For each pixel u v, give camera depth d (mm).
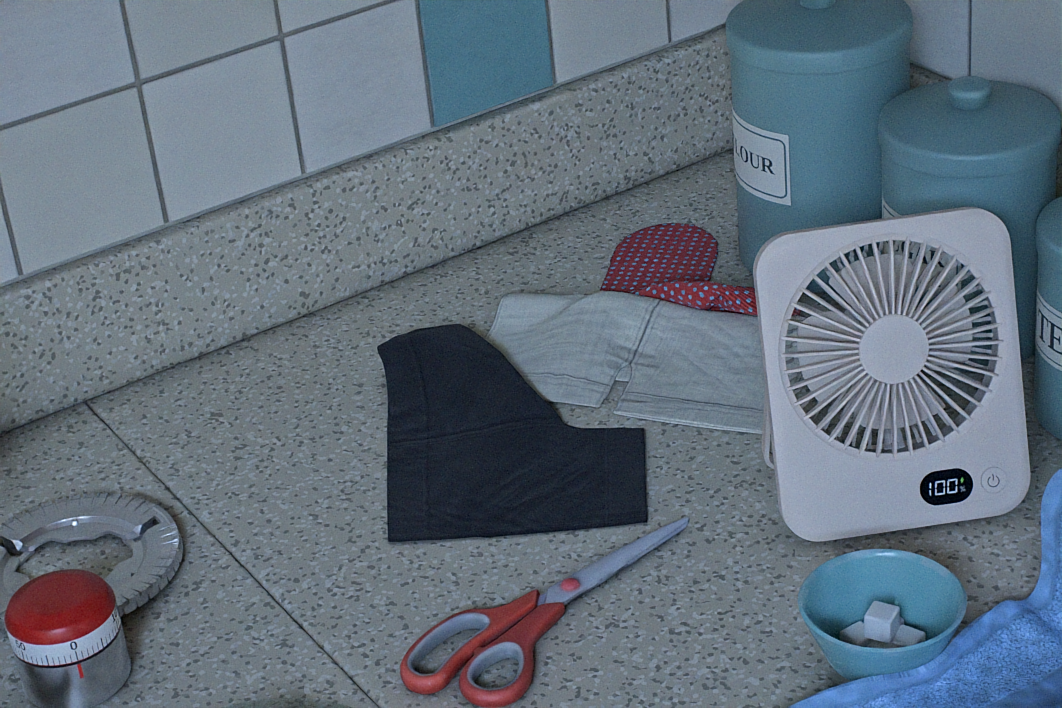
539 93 1638
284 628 1269
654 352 1481
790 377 1289
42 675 1207
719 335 1478
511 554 1310
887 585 1206
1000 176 1358
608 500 1344
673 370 1462
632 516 1327
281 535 1350
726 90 1718
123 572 1323
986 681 1166
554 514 1336
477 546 1320
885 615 1169
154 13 1434
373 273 1598
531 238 1652
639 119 1680
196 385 1513
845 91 1459
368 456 1416
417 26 1552
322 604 1285
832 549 1285
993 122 1371
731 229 1634
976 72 1560
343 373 1509
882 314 1259
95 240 1477
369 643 1250
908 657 1136
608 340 1485
